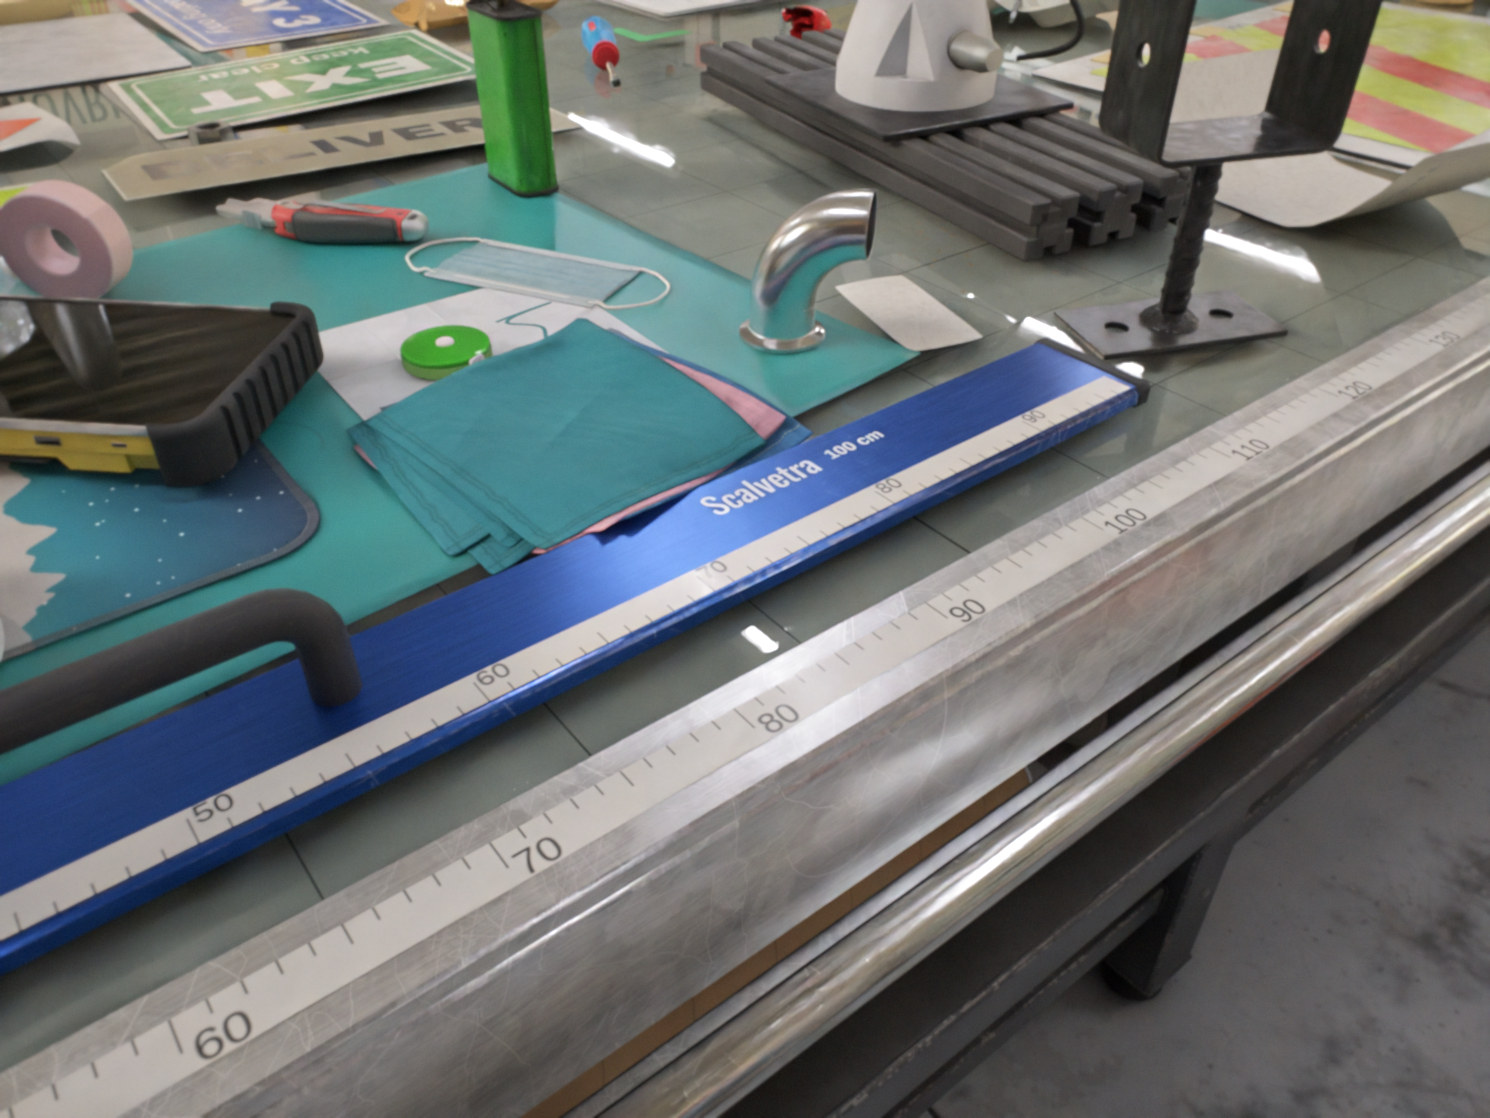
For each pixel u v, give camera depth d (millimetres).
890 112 867
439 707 397
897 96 866
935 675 432
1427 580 741
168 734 387
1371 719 1383
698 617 445
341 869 371
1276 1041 1263
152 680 347
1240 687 555
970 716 463
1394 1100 1210
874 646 445
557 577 457
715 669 449
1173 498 528
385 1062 331
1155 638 548
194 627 355
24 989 337
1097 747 550
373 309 692
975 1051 1025
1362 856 1467
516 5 818
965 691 449
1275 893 1420
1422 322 681
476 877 356
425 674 411
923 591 473
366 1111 337
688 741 403
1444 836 1493
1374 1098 1212
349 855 376
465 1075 360
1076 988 1314
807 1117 458
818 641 447
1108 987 1316
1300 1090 1219
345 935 340
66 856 346
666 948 400
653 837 370
